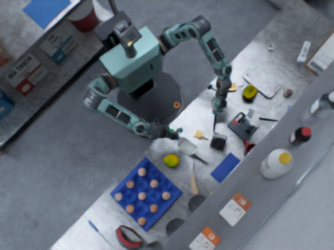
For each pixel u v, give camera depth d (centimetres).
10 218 296.5
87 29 308.4
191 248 127.3
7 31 241.4
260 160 139.9
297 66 210.3
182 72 315.2
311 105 143.5
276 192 136.1
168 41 199.6
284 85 208.1
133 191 198.8
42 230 291.1
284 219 103.9
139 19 333.8
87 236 196.9
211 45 175.6
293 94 206.1
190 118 208.7
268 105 205.9
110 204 200.3
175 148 204.9
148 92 285.2
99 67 324.9
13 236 292.2
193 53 318.9
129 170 204.3
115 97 315.5
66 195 296.8
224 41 318.9
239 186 138.1
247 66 213.6
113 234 195.8
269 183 137.2
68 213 292.7
